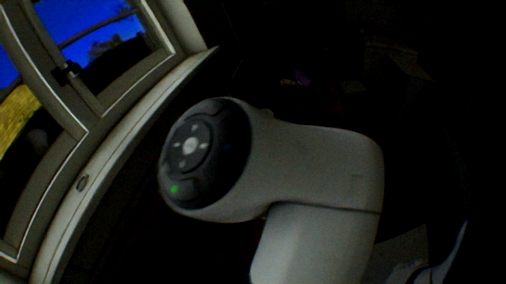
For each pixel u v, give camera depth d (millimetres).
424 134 531
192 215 78
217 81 736
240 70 1041
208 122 84
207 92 693
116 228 359
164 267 436
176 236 487
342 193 58
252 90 926
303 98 521
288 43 1935
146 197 422
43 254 214
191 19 581
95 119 428
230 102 83
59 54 302
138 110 476
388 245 179
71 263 233
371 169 56
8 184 1141
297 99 695
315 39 1644
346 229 53
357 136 66
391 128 738
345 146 65
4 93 183
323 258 53
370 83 1161
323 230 60
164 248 440
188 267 416
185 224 526
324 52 1544
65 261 194
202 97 663
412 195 431
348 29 1186
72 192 332
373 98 1282
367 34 935
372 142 61
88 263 272
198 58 627
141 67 574
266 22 1821
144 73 591
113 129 474
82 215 250
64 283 198
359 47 1035
